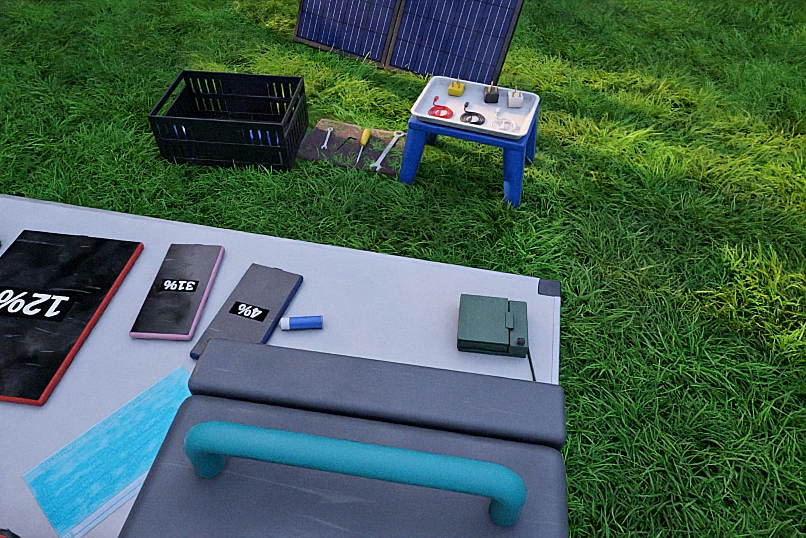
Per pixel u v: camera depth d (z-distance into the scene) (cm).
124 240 75.5
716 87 239.2
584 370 144.6
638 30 272.0
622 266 167.7
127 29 266.1
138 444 56.9
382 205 185.3
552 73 246.8
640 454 129.5
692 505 121.4
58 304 67.9
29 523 51.8
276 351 40.8
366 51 254.1
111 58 252.4
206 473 34.0
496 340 63.3
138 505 33.4
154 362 63.8
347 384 39.0
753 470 125.2
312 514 33.0
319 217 182.3
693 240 173.9
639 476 124.7
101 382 62.0
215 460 33.7
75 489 53.7
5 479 54.6
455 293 71.2
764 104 233.6
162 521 32.7
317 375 39.5
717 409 138.0
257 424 36.9
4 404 60.1
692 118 219.5
